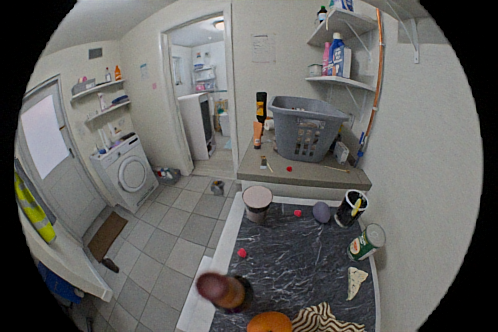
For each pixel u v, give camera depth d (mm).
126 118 1506
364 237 237
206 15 759
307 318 155
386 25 150
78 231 735
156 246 1032
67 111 517
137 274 739
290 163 592
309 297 212
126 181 1180
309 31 727
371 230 239
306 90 1048
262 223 413
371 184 442
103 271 597
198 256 1012
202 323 165
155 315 476
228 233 388
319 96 1047
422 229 136
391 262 212
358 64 467
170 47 1087
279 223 410
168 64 1172
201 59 2740
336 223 383
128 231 1102
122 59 1026
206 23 1369
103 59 759
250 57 977
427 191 149
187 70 2714
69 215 646
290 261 303
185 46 2316
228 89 1175
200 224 1302
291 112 440
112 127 1209
